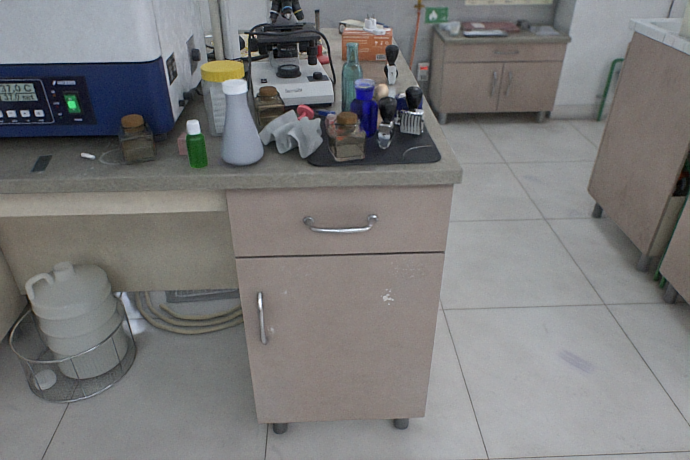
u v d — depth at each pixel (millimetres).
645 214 2011
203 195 1051
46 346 1767
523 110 3356
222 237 1671
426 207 1046
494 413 1534
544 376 1650
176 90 1112
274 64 1342
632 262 2152
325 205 1034
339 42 1788
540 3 3354
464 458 1413
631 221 2104
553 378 1643
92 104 1012
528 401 1570
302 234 1069
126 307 1931
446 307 1924
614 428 1490
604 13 3155
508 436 1469
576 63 3311
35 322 1866
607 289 2007
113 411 1545
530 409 1545
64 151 1046
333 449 1437
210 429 1492
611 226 2382
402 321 1209
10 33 933
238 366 1690
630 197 2106
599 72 3349
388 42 1562
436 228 1074
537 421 1510
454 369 1675
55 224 1621
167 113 1047
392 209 1046
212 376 1655
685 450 1431
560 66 3212
